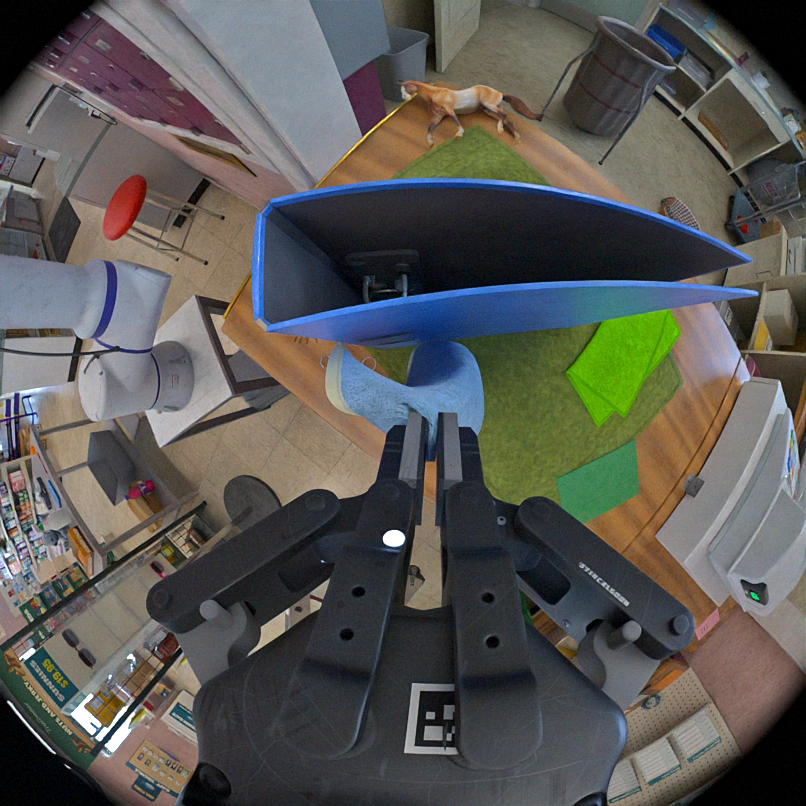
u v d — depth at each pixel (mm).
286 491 1491
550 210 110
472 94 312
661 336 373
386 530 66
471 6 661
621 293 112
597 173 353
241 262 1361
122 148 616
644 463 409
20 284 153
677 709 301
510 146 365
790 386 474
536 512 65
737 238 971
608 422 406
